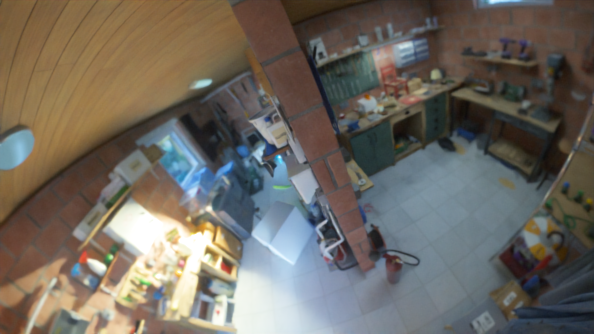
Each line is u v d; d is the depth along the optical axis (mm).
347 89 2243
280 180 3439
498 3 827
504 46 958
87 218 681
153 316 915
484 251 1023
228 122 4553
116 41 345
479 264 977
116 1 205
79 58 244
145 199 1494
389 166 2469
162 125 2195
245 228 2428
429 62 2208
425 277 1173
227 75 3224
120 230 956
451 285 1000
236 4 339
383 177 2356
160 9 381
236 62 2412
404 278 1261
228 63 2146
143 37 458
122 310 695
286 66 462
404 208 1829
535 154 1130
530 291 442
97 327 429
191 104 3282
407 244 1496
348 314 1218
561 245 297
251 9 355
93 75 375
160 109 2007
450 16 1497
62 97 280
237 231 2373
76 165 783
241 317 1493
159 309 985
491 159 1622
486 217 1219
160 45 619
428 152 2305
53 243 413
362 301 1265
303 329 1232
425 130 2200
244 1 338
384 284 1303
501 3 794
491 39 1150
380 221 1851
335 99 2291
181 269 1331
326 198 830
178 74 1249
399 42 1986
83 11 139
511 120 1137
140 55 559
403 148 2393
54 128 331
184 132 2730
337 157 673
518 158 1230
